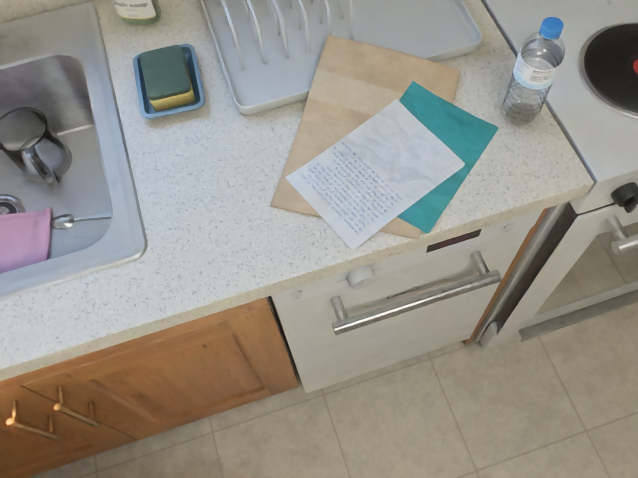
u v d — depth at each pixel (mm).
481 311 1381
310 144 889
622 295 1523
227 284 800
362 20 994
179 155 893
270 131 907
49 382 963
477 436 1572
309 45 955
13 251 1019
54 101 1066
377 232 826
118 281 807
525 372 1641
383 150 880
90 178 1084
